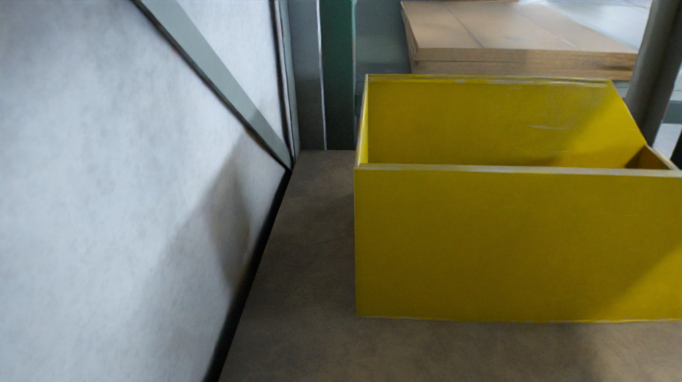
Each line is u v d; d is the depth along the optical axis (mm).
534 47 665
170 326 258
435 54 682
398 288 323
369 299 334
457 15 914
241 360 316
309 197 506
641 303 307
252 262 436
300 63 542
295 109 568
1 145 131
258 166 451
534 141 449
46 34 149
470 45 680
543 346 312
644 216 262
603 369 289
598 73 663
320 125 589
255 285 385
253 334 338
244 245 409
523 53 663
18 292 139
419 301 329
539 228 277
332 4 572
